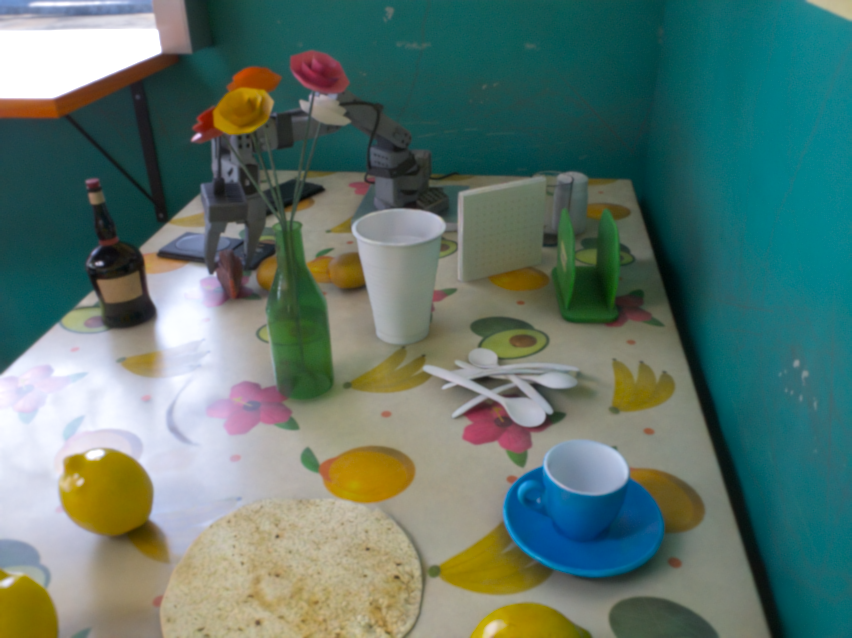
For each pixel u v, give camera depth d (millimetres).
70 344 820
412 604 510
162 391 739
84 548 561
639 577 528
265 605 509
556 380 697
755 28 659
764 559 556
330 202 1179
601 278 895
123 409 714
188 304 895
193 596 516
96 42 1344
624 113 1245
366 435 673
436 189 1133
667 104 1095
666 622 495
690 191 901
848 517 419
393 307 779
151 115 1370
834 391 449
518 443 659
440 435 671
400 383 743
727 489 609
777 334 558
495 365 746
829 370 458
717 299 743
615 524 562
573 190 1019
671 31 1093
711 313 764
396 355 788
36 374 769
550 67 1227
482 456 645
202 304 894
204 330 841
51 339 830
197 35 1230
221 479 626
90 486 531
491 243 922
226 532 565
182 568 538
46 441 673
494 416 694
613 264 826
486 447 655
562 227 885
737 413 650
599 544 546
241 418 698
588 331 823
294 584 520
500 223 915
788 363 531
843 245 448
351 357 786
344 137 1338
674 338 807
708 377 761
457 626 496
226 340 821
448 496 603
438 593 520
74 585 531
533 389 702
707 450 646
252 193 866
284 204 1172
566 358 777
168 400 725
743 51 695
